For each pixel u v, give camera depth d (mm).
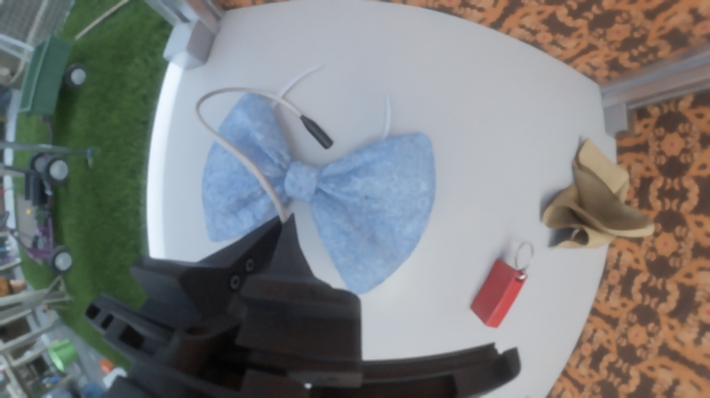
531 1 109
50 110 650
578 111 169
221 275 67
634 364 84
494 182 176
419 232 166
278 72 175
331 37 173
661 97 85
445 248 180
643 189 126
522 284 144
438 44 171
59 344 907
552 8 104
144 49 815
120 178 869
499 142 175
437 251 180
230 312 70
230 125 163
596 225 121
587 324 177
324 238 164
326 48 174
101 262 910
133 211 854
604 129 168
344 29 172
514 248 179
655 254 101
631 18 61
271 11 172
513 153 175
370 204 148
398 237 166
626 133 139
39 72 478
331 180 155
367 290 172
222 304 66
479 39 169
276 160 148
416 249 180
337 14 171
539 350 185
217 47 175
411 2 163
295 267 75
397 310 183
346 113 176
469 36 170
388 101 171
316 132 169
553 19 115
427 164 163
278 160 151
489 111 173
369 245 154
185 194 182
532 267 179
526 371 187
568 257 178
